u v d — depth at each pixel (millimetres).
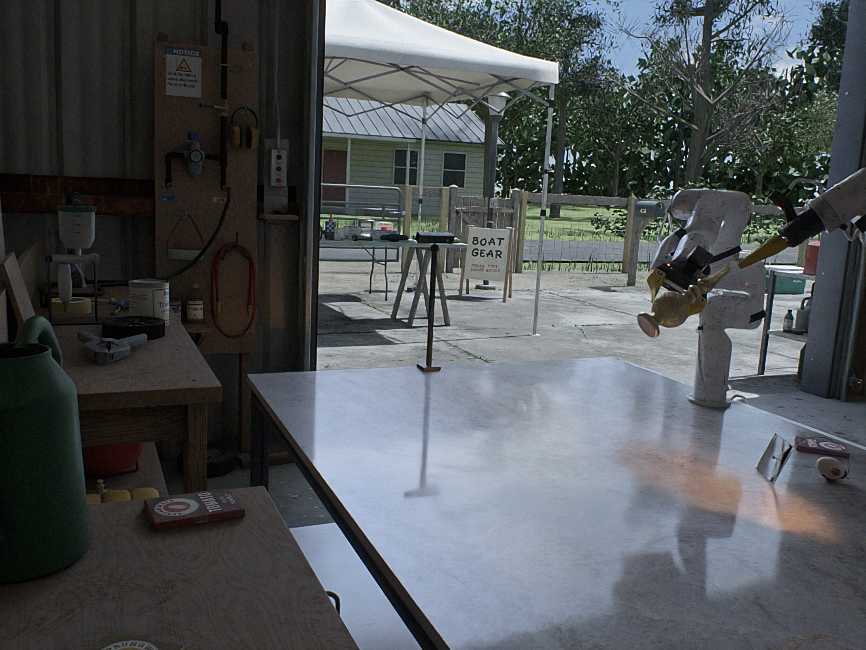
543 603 1103
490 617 1060
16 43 3228
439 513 1392
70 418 879
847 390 5698
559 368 2598
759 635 1046
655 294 1706
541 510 1428
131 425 1604
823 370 5427
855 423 4827
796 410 5066
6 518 829
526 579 1170
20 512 835
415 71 7830
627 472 1648
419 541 1278
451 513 1395
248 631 782
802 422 4791
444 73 8308
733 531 1377
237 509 1041
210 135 3417
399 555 1225
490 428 1905
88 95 3374
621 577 1190
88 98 3376
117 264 3545
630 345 7007
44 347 903
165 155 3355
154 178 3551
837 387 5423
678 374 5941
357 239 7081
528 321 8020
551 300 9680
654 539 1329
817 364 5471
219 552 944
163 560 916
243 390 3699
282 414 1930
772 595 1156
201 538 978
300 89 3746
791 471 1704
